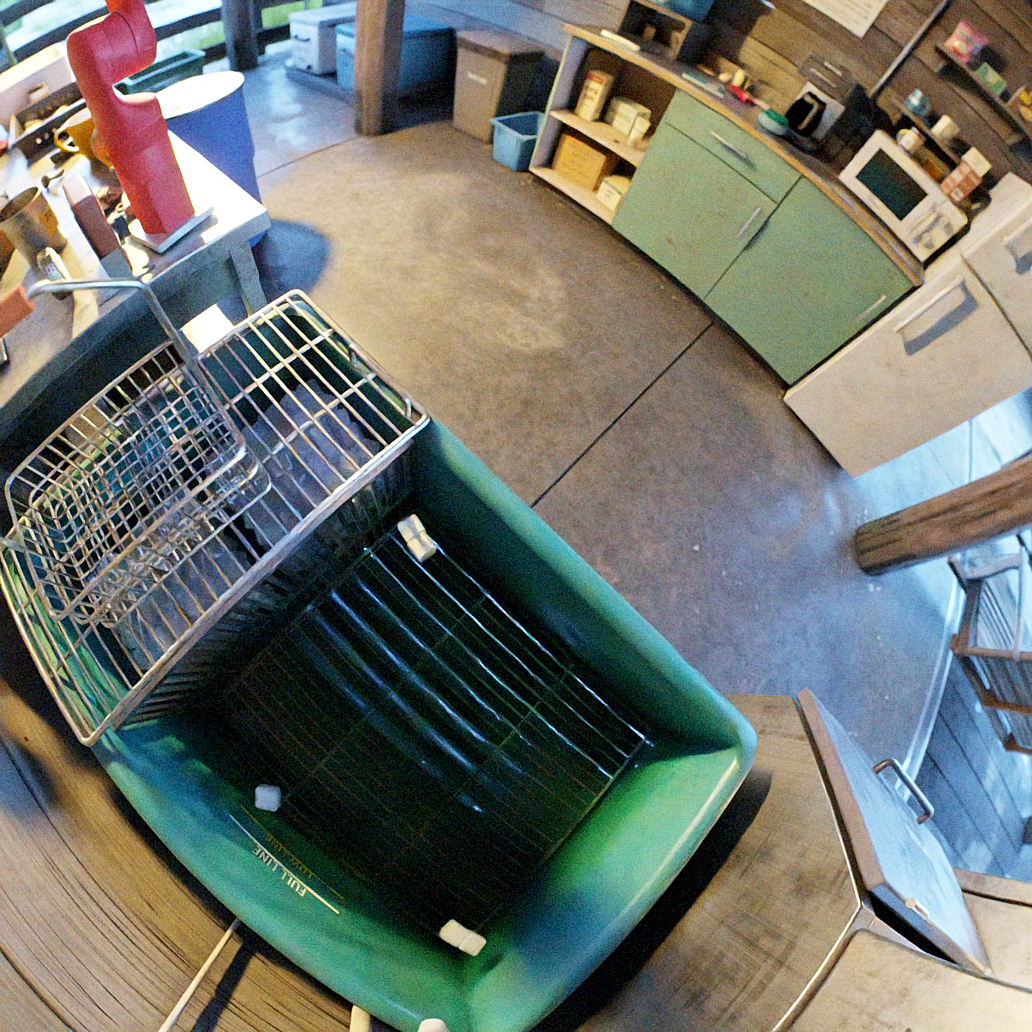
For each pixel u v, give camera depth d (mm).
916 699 1564
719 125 1180
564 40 1596
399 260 1616
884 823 399
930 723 1554
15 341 364
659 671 516
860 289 1261
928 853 459
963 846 1371
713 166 1325
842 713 1440
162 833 313
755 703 713
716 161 1301
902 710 1523
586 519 1437
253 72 2029
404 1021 296
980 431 2661
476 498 535
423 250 1661
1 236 354
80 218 310
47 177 426
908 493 1980
